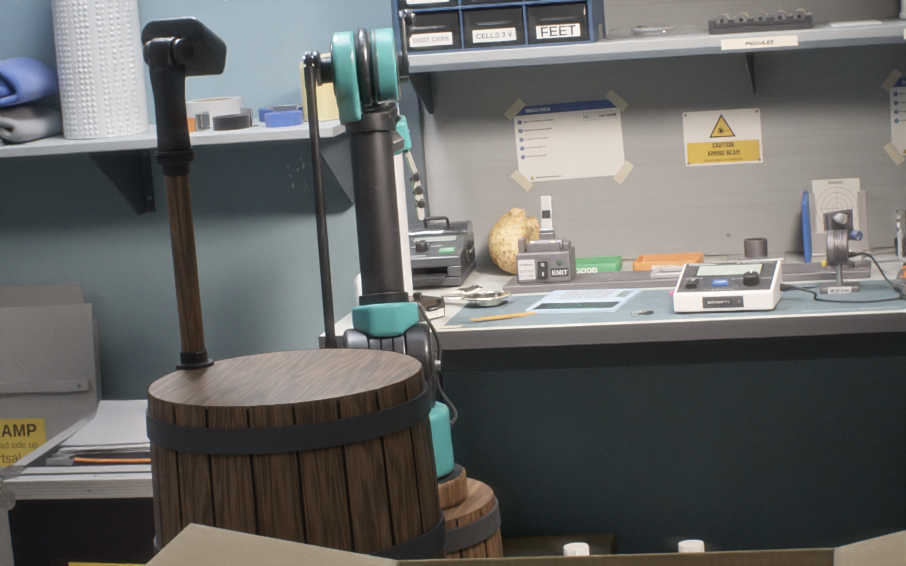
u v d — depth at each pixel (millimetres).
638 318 3875
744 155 4435
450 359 3963
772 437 4556
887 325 3758
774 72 4399
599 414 4618
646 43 4190
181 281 3060
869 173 4395
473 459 4686
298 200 4668
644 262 4330
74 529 4099
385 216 3368
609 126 4478
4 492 4111
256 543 1821
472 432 4677
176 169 3033
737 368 4547
